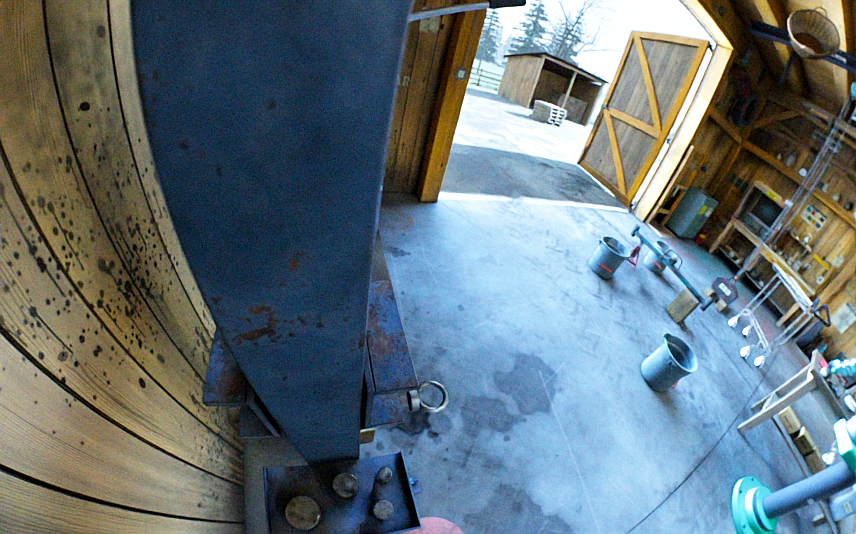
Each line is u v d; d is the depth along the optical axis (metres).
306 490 0.409
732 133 3.200
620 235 3.375
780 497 0.698
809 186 2.320
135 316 0.432
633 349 1.856
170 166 0.085
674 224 4.044
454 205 2.880
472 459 1.147
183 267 0.674
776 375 1.914
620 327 2.014
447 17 1.801
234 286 0.135
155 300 0.520
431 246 2.278
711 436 1.325
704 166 3.691
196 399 0.659
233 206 0.107
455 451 1.165
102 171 0.321
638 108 3.933
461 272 2.115
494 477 1.094
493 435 1.251
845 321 1.823
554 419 1.358
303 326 0.171
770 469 1.076
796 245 2.712
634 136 4.100
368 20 0.075
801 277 2.533
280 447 1.011
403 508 0.422
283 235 0.124
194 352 0.701
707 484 1.059
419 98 2.246
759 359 1.949
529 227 2.884
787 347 2.420
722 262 4.005
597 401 1.477
